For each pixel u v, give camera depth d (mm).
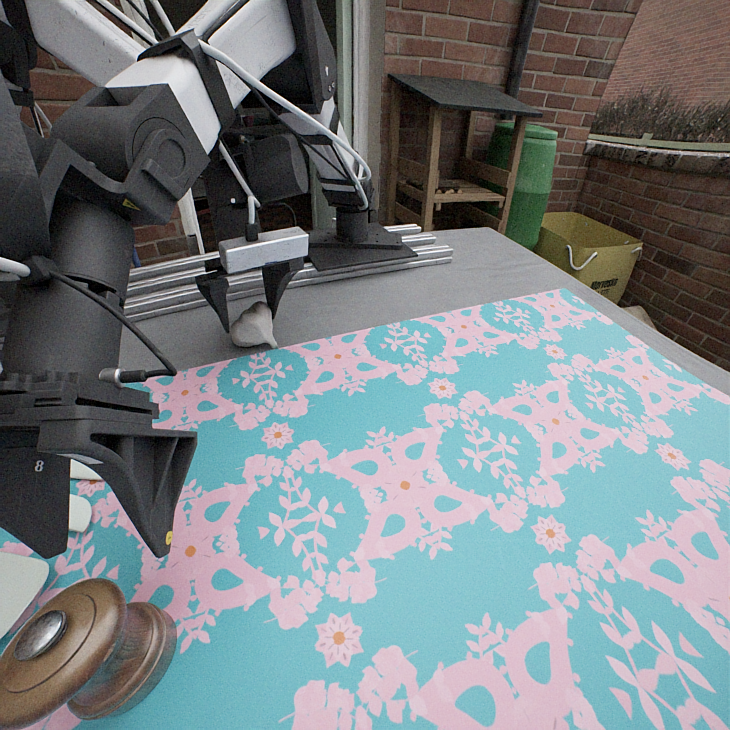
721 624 221
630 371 441
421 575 252
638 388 414
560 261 1662
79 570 241
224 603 231
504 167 1451
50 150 140
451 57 1307
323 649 210
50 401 123
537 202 1501
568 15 1358
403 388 417
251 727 180
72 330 155
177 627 216
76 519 263
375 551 268
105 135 167
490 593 238
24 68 336
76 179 168
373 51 1292
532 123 1623
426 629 220
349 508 299
